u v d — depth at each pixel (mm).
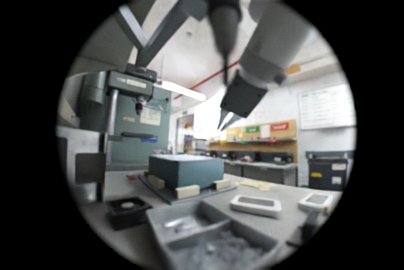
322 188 1310
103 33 321
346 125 1393
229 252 124
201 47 2676
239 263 114
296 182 1828
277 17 139
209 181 366
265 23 154
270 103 2343
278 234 164
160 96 1072
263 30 158
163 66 3366
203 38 2426
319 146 1694
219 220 190
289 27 138
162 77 3928
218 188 359
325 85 1679
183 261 117
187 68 3456
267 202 252
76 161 285
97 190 238
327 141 1621
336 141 1531
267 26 153
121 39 358
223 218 183
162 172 378
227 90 242
